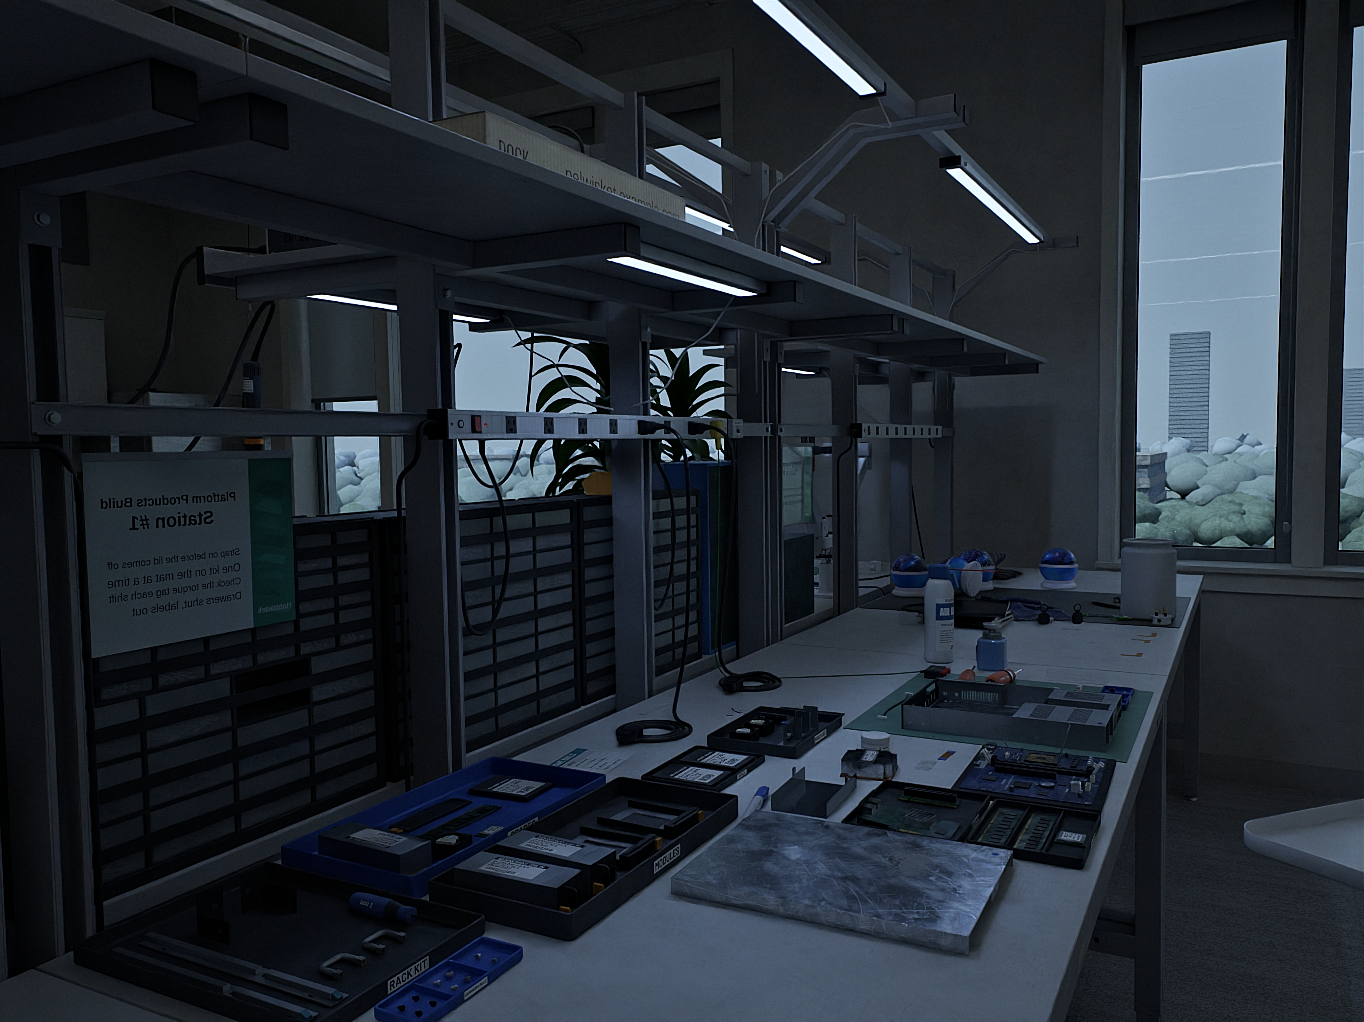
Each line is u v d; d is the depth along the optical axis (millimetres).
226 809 1321
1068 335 4242
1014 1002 941
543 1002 952
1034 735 1725
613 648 2125
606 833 1331
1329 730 3902
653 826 1376
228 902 1168
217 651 1305
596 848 1200
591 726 1883
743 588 2607
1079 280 4210
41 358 1067
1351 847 1280
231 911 1145
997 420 4394
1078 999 2500
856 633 2760
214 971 1014
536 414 1666
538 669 1901
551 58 1806
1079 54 4159
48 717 1046
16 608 1053
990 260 4367
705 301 1963
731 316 2222
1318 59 3828
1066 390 4258
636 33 5086
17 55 776
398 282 1553
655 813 1418
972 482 4459
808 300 2145
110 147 942
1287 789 3964
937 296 4155
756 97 4813
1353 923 2877
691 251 1583
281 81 850
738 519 2601
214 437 6318
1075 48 4165
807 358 3199
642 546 2059
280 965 1023
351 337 6246
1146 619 2877
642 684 2079
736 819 1405
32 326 1026
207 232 6611
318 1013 930
